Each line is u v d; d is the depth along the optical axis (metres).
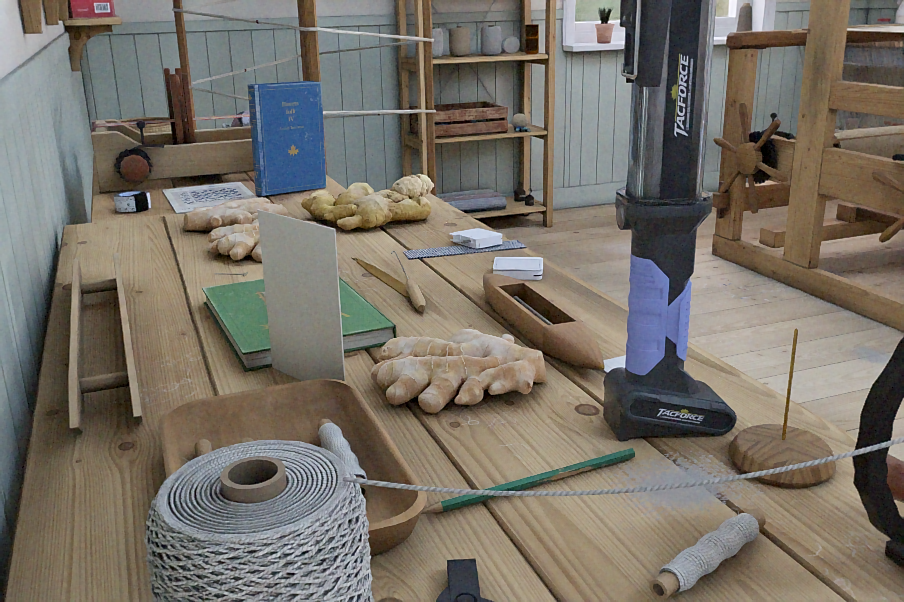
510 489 0.580
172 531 0.341
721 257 3.618
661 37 0.555
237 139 1.890
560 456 0.630
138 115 3.654
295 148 1.584
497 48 3.880
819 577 0.497
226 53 3.704
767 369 2.551
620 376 0.659
